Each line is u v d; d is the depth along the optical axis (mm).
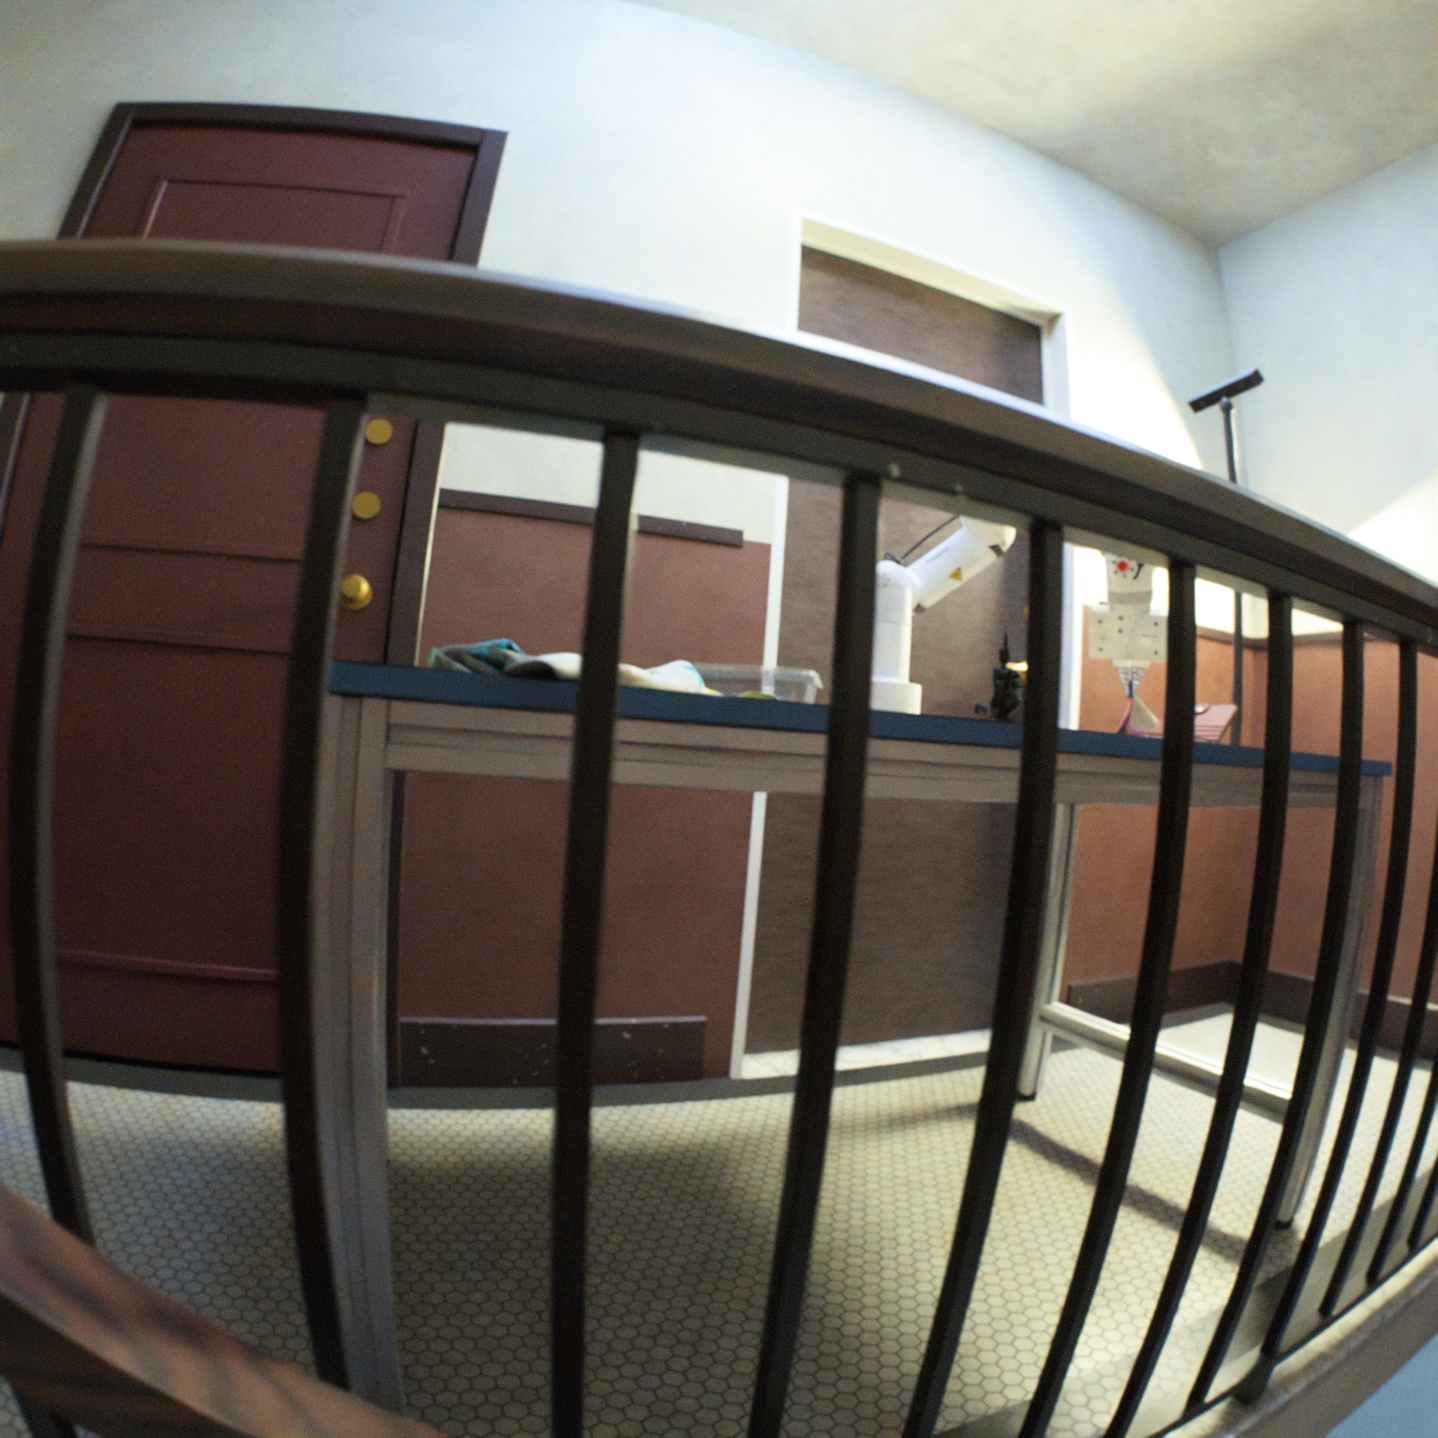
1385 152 1546
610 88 1585
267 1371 240
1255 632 2243
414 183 1456
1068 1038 1450
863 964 1874
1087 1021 1425
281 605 1391
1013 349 2059
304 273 296
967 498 421
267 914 1374
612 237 1589
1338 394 1919
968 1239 431
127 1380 185
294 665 318
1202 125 1727
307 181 1374
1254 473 2242
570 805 366
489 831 1505
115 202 1237
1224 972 2197
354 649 1437
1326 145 1622
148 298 275
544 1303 836
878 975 1887
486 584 1508
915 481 408
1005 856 2013
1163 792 494
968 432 406
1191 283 2230
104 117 1195
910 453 407
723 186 1676
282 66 1328
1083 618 1990
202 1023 1321
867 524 407
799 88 1751
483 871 1500
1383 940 612
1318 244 1905
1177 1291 510
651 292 1618
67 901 1239
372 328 313
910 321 1945
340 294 302
